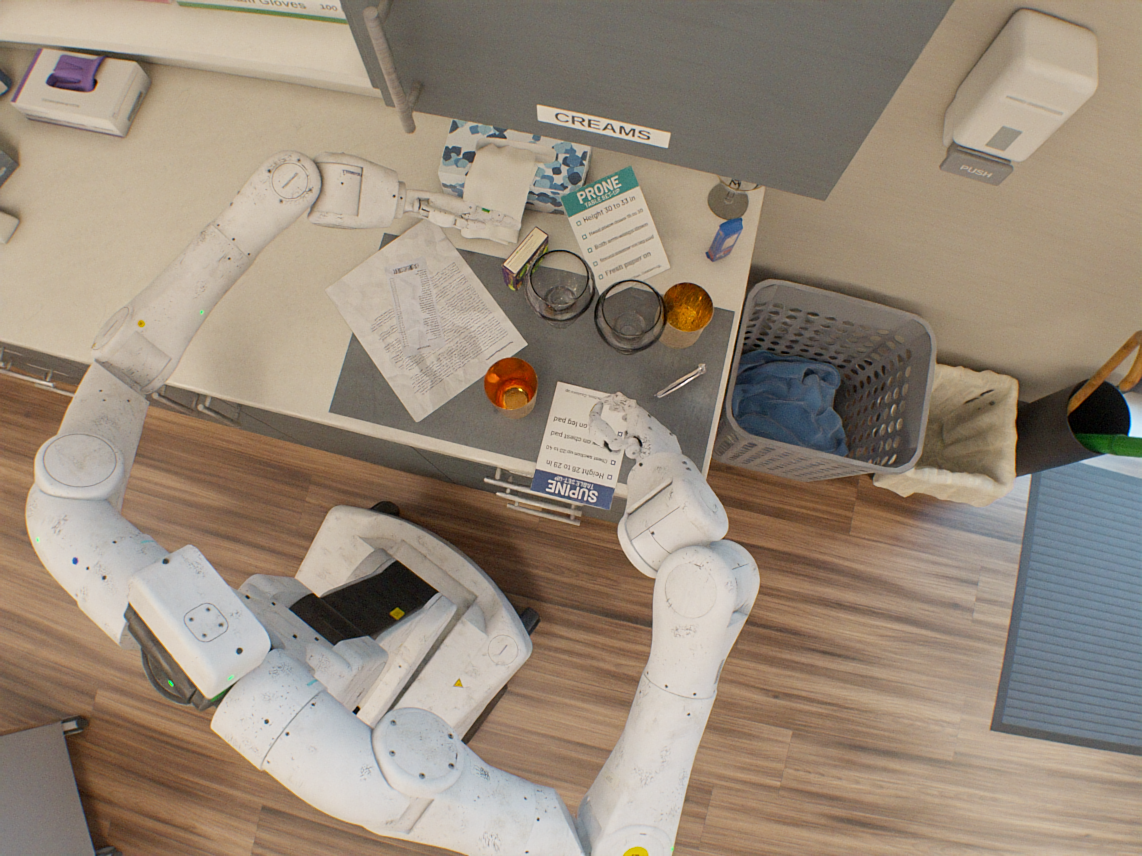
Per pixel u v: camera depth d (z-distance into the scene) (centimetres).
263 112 136.3
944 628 208.4
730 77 61.0
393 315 129.0
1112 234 122.1
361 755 70.9
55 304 129.7
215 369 127.5
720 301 129.7
